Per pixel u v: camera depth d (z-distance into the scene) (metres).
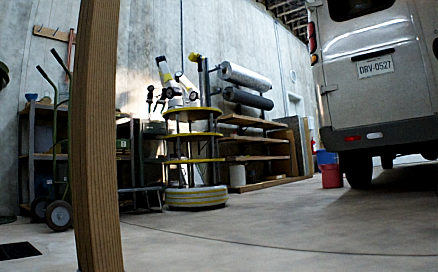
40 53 2.346
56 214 1.489
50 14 2.439
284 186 4.158
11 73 2.113
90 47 0.672
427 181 2.570
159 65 2.670
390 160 5.570
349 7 3.687
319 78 2.293
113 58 0.726
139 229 1.614
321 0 2.299
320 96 2.287
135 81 3.229
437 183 2.292
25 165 2.144
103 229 0.639
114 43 0.733
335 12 2.204
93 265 0.601
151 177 3.239
